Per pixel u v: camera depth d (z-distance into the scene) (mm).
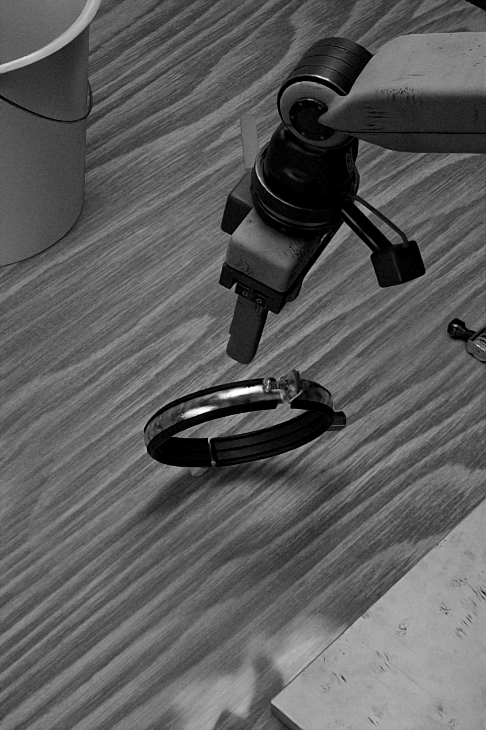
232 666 1205
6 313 1461
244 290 1009
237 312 1030
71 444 1354
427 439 1367
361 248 1534
